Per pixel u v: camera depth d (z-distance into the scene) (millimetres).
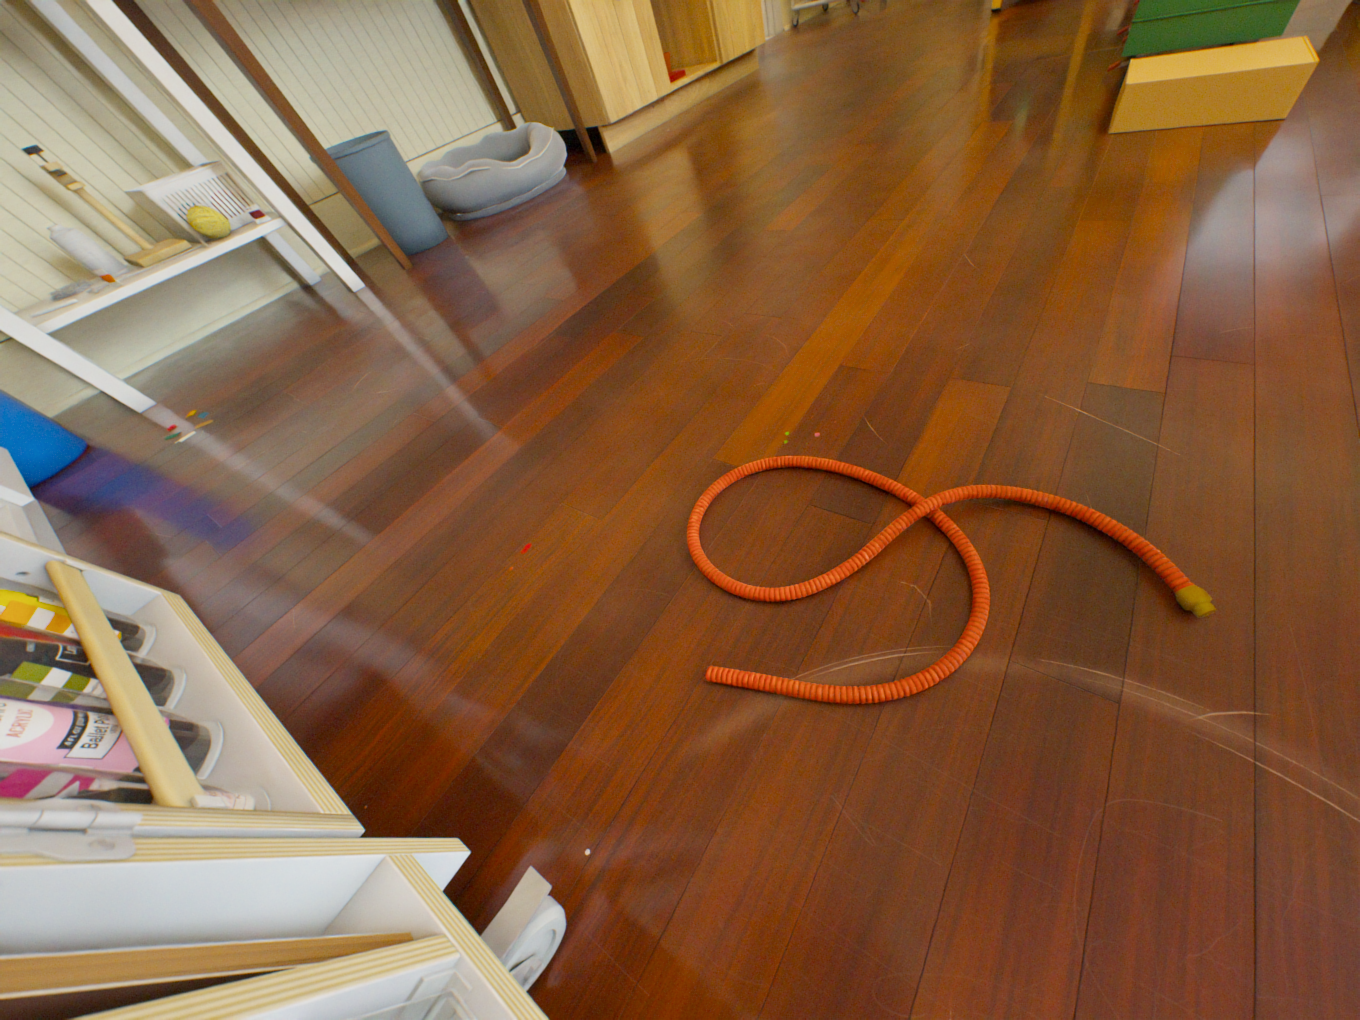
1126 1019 252
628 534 544
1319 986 246
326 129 1442
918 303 728
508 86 1820
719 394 681
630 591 492
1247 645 350
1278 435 457
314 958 200
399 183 1335
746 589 449
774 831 336
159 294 1267
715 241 1046
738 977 292
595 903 330
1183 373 531
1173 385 523
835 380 648
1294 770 301
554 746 405
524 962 281
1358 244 611
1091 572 409
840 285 811
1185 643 360
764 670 411
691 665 427
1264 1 915
